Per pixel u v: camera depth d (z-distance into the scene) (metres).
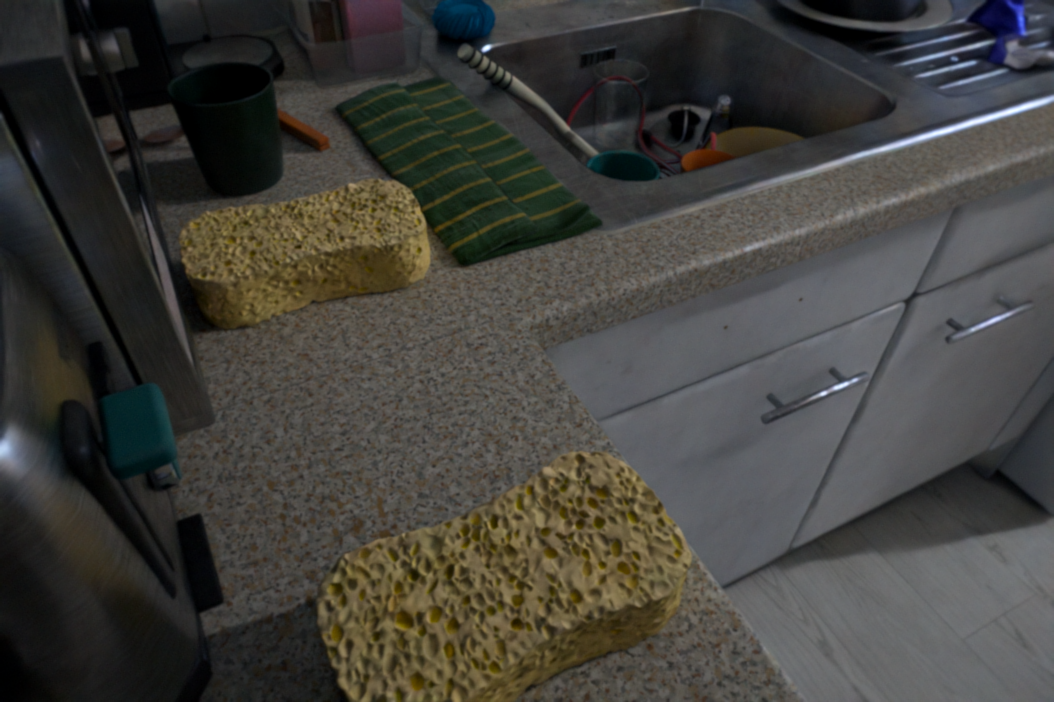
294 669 0.374
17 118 0.314
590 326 0.602
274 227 0.569
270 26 0.949
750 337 0.767
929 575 1.413
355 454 0.471
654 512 0.391
